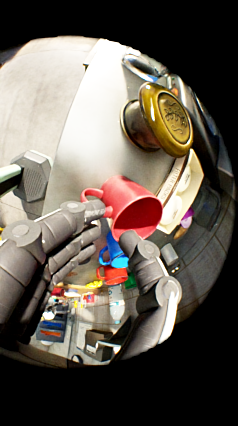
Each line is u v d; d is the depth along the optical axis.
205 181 0.107
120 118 0.113
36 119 0.764
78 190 0.194
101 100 0.104
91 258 0.311
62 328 0.698
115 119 0.120
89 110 0.118
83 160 0.165
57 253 0.053
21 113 0.719
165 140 0.062
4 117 0.726
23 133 0.845
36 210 1.327
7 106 0.648
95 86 0.088
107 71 0.058
